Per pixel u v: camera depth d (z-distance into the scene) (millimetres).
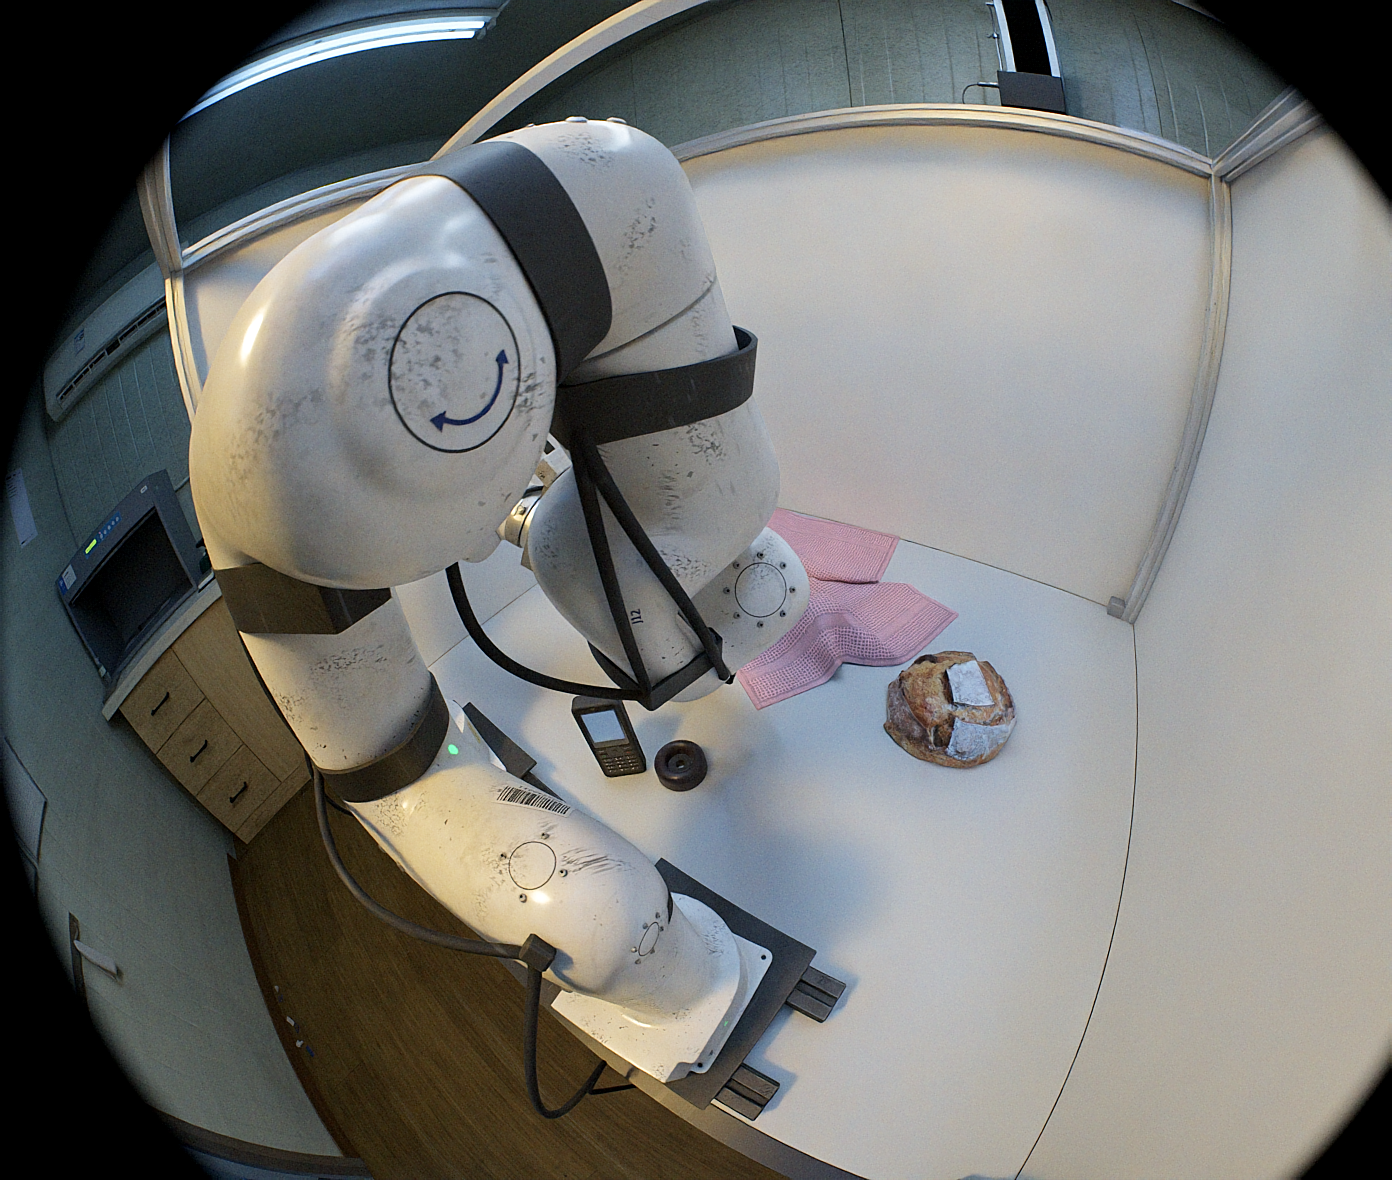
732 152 576
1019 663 657
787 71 785
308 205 228
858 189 541
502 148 51
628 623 183
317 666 136
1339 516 146
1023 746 547
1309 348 148
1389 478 79
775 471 204
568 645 757
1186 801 322
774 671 680
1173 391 465
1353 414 108
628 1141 606
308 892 975
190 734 814
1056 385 587
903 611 762
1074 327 512
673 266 103
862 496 932
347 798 159
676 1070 239
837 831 492
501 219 56
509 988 882
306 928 874
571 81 996
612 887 159
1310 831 128
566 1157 550
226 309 220
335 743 149
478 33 379
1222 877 209
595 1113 655
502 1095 652
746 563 257
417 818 170
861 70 697
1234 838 216
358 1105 486
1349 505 132
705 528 184
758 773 558
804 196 591
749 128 508
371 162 867
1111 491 627
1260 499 284
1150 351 455
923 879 438
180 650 757
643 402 129
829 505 991
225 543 80
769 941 367
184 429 777
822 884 447
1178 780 357
